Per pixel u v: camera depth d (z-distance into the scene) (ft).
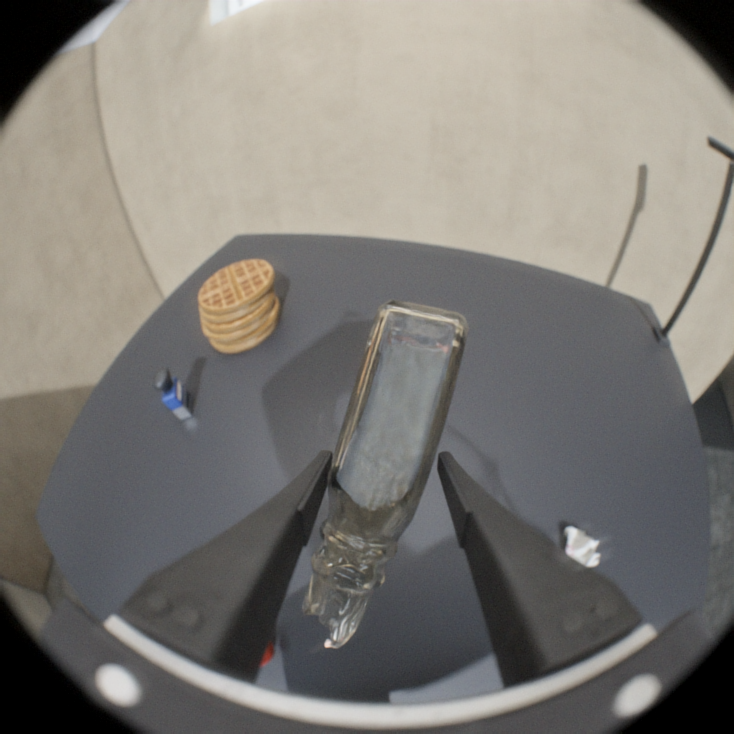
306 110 2.201
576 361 1.718
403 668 0.696
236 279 1.854
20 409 2.109
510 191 2.326
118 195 3.555
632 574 0.757
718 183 0.853
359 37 1.434
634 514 0.985
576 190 2.006
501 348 1.821
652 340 1.817
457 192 2.542
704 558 0.551
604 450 1.281
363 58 1.635
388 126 2.198
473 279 2.329
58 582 1.655
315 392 1.662
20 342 2.089
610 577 0.798
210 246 4.124
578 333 1.891
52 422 2.964
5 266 1.386
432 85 1.740
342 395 1.643
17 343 2.014
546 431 1.414
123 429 1.474
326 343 1.909
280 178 2.941
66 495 1.041
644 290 2.332
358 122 2.229
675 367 1.599
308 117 2.267
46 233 2.161
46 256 2.341
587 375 1.635
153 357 1.916
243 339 1.831
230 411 1.587
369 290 2.261
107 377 1.796
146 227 4.155
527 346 1.824
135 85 1.678
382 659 0.734
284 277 2.463
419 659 0.724
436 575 1.001
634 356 1.713
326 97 2.051
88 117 1.734
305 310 2.141
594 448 1.301
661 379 1.541
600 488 1.142
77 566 0.717
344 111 2.155
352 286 2.306
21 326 2.073
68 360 3.387
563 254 2.570
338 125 2.295
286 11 1.147
